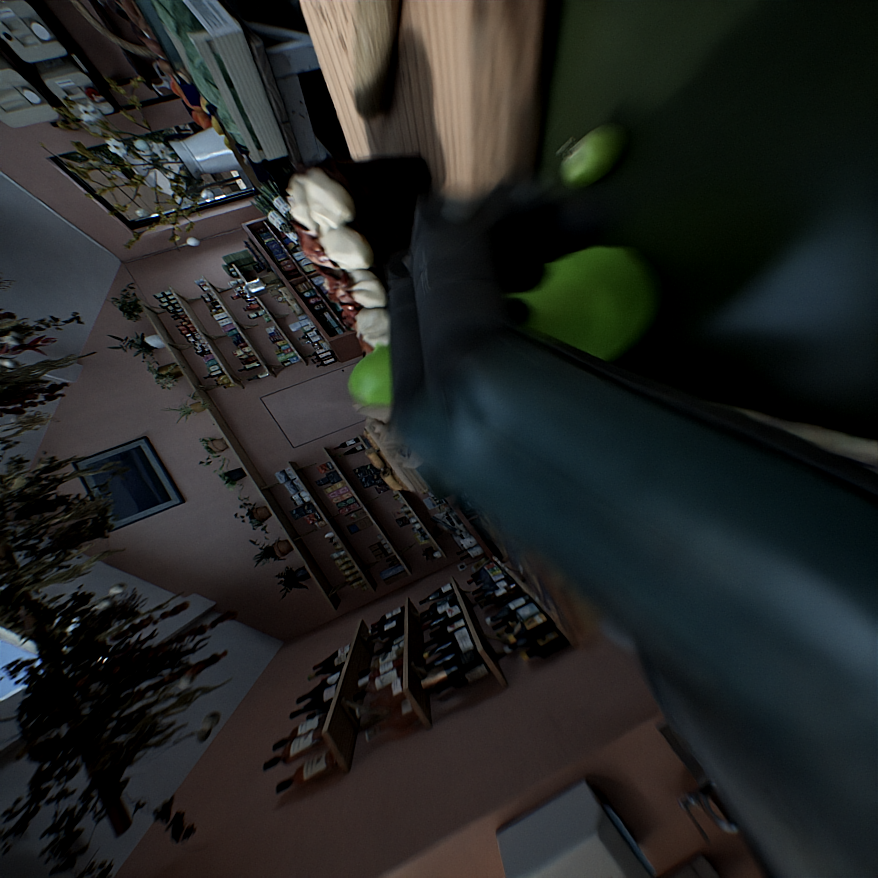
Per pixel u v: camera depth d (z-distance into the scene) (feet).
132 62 7.353
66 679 4.357
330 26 0.651
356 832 3.374
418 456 0.180
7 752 4.817
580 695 3.857
